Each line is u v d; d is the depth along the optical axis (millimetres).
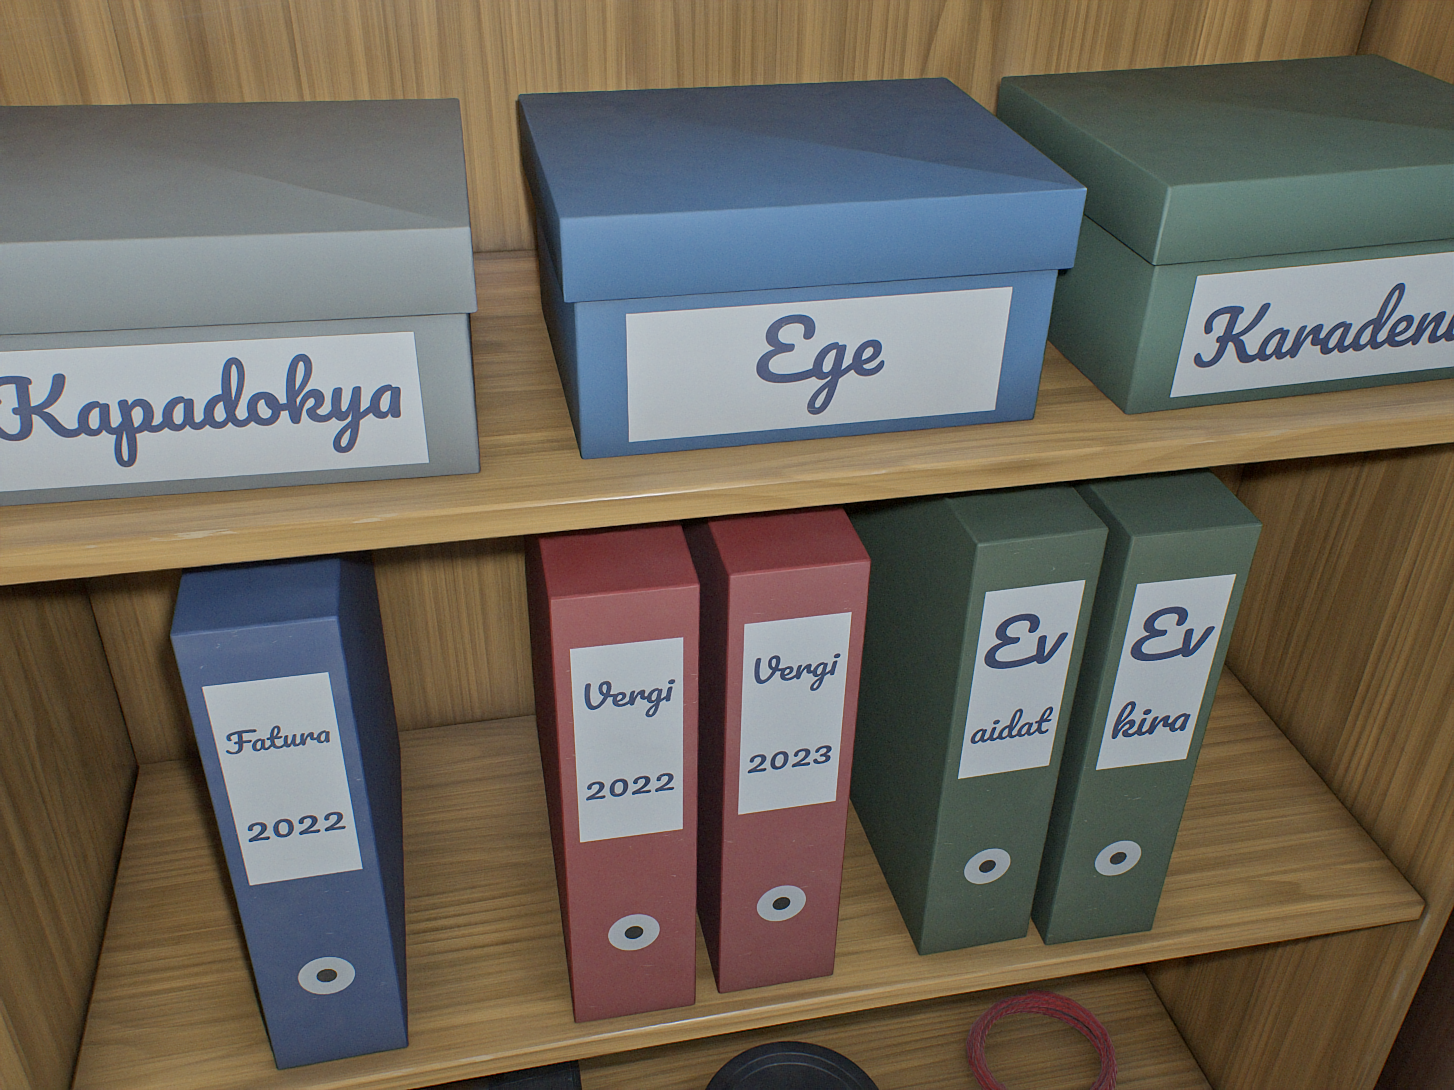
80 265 553
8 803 748
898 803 897
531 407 698
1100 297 714
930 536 782
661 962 828
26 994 748
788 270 618
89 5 752
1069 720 805
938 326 655
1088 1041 1295
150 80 778
